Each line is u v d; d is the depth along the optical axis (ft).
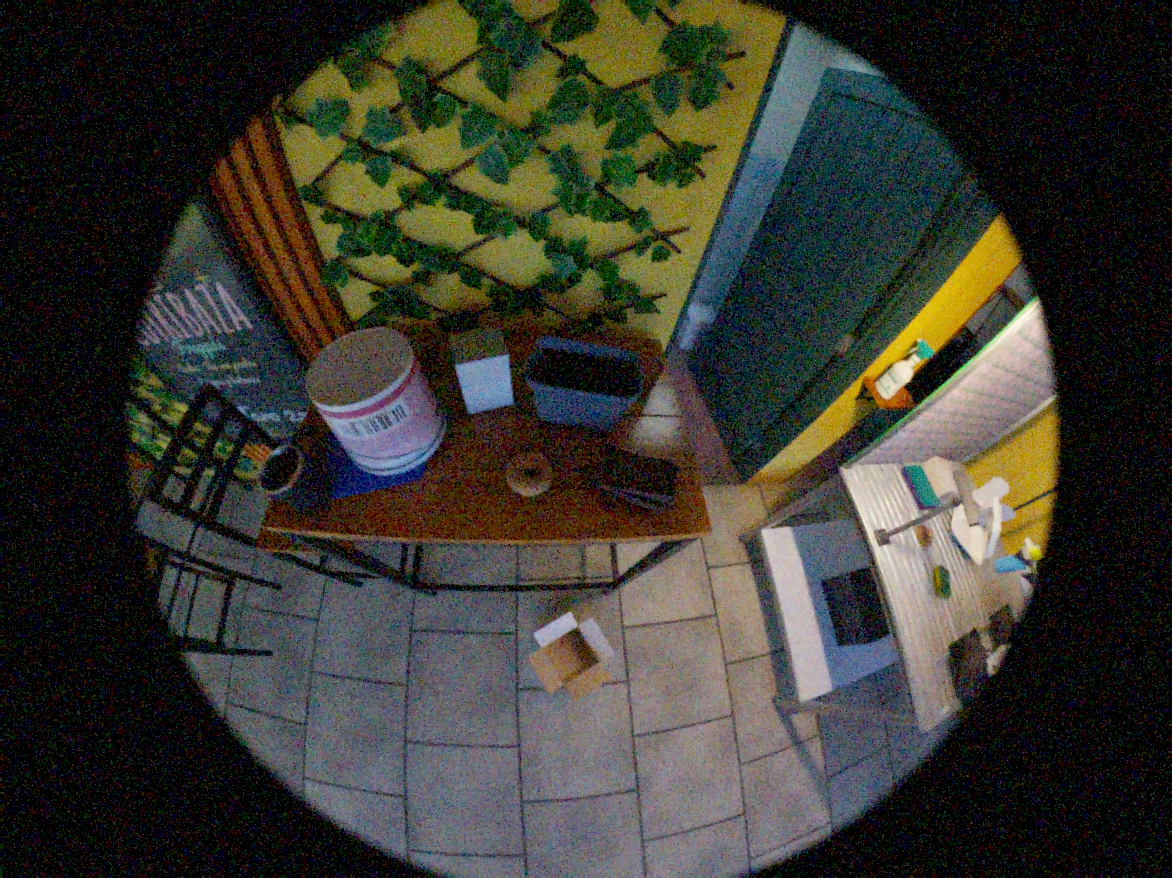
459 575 4.724
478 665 4.036
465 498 1.810
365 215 1.793
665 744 3.678
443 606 4.422
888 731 3.684
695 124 1.522
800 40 3.089
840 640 3.955
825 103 2.906
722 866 2.578
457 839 2.586
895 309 2.976
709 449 6.751
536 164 1.709
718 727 3.847
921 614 2.437
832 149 3.119
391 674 3.729
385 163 1.501
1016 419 2.852
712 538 5.625
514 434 2.100
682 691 4.139
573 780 3.294
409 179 1.661
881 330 3.211
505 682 3.961
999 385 2.162
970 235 1.916
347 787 2.670
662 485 1.830
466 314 2.538
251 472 4.694
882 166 2.547
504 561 4.958
